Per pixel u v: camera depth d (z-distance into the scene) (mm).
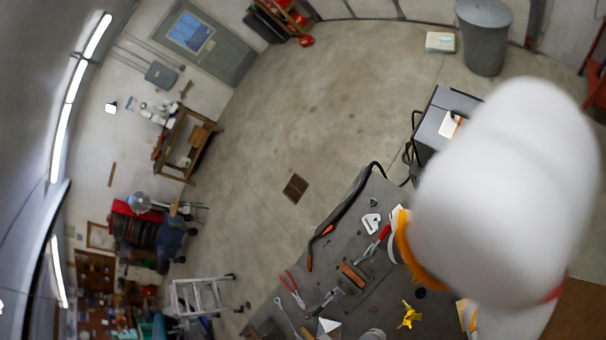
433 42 1470
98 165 2567
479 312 123
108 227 2817
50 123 1053
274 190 2262
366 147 1731
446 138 600
